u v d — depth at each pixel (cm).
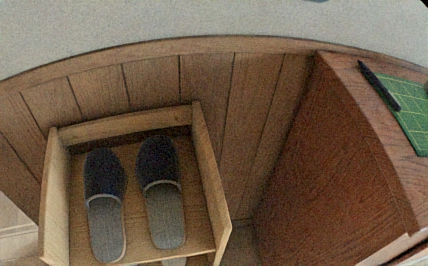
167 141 61.7
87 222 59.1
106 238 56.3
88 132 58.5
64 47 39.7
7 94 43.6
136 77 50.0
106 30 38.9
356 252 50.2
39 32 34.8
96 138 60.9
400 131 37.7
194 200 61.1
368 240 45.7
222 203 48.0
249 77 54.1
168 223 57.6
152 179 56.2
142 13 37.2
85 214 59.9
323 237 63.7
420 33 37.5
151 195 60.1
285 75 54.1
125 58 44.6
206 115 63.8
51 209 50.2
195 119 56.5
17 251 126.7
